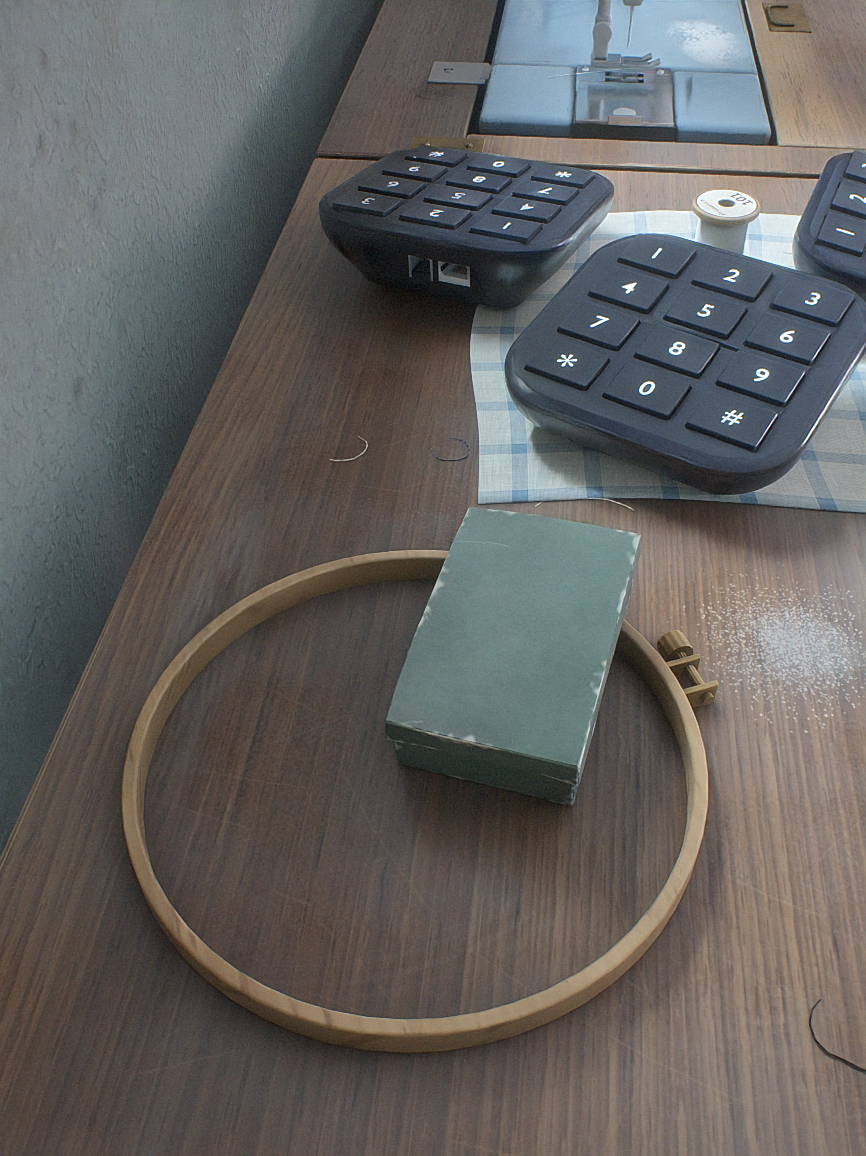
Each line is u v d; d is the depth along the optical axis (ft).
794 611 1.277
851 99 2.320
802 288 1.493
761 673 1.211
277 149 2.595
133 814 1.048
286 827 1.078
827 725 1.160
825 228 1.605
